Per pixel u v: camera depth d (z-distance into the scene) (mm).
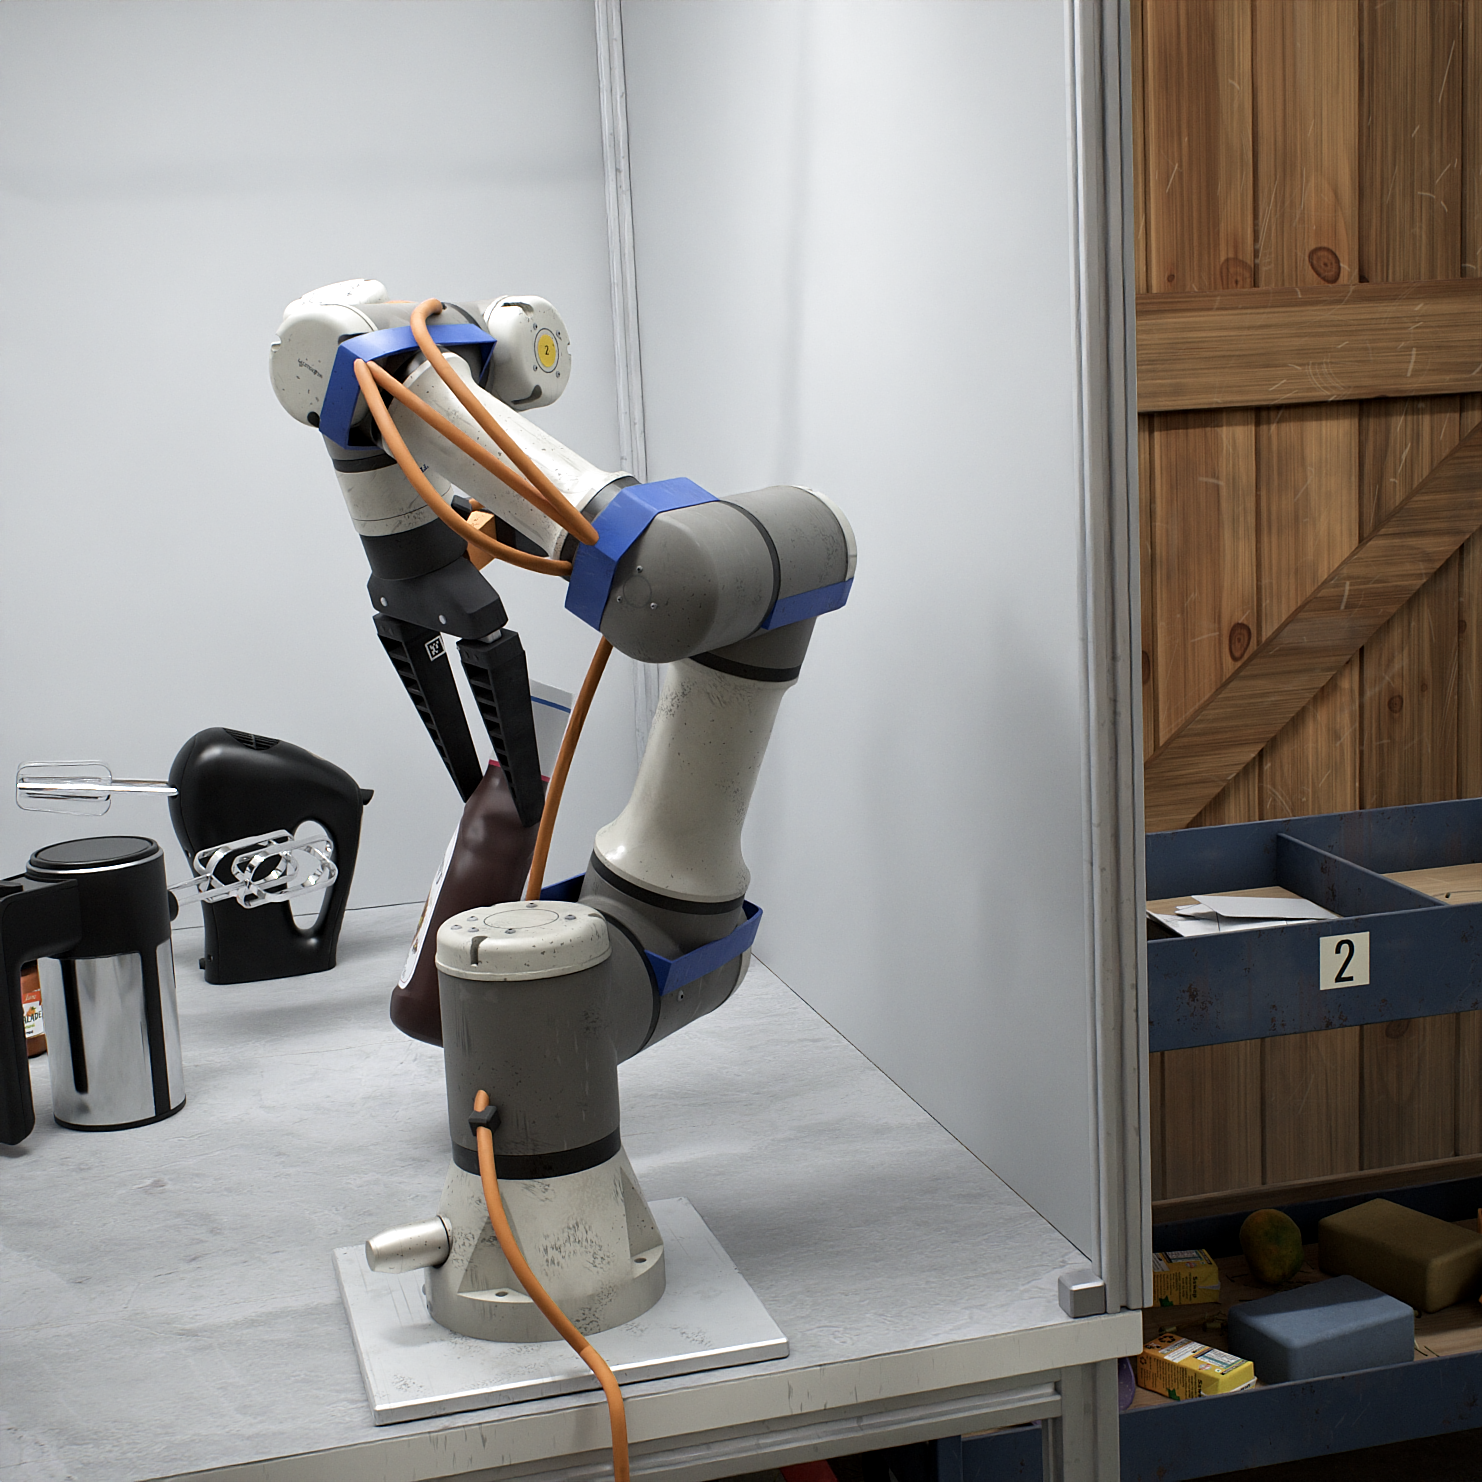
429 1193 1413
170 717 2056
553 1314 1123
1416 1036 2974
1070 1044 1263
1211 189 2718
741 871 1281
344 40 2004
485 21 2033
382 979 1892
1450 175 2790
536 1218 1174
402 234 2043
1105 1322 1197
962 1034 1431
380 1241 1183
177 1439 1110
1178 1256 2515
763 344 1711
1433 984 2157
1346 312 2766
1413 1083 2985
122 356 1996
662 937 1256
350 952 1981
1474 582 2888
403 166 2034
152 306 1996
